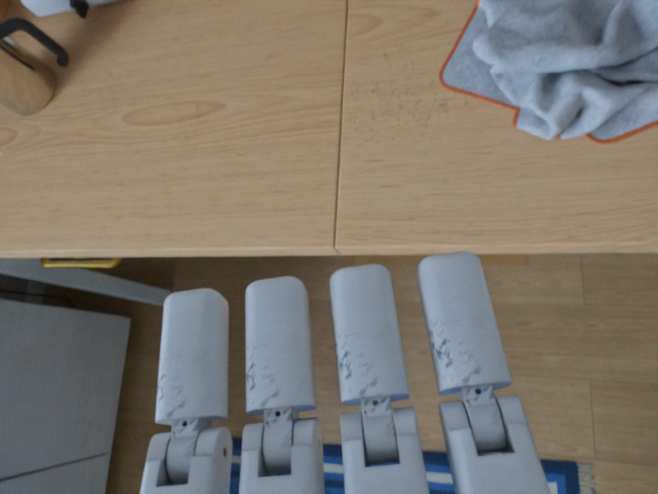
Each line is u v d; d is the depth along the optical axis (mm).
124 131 605
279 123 540
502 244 437
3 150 661
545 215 432
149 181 573
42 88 640
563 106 408
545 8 459
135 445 1472
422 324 1314
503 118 466
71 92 650
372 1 545
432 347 93
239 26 593
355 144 506
